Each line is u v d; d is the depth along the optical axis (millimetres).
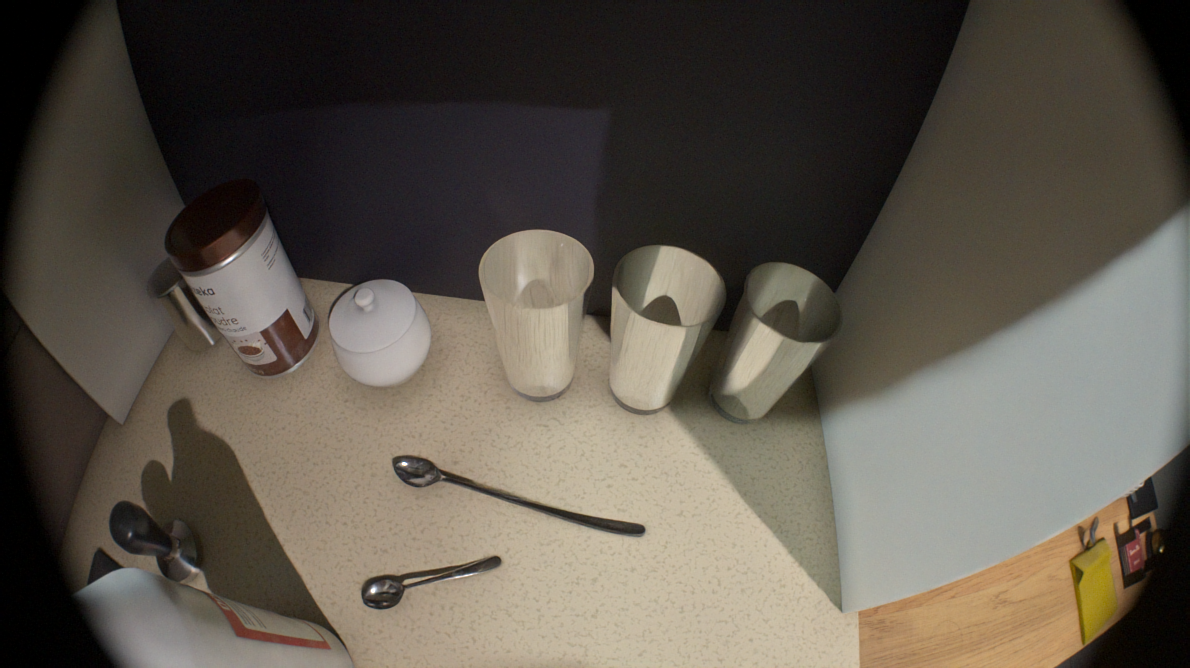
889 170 298
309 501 299
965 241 221
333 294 443
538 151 324
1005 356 179
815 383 417
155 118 284
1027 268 167
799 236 358
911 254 280
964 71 207
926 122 258
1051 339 146
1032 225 162
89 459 250
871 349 324
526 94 289
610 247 388
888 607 376
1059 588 344
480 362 407
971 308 212
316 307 429
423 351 363
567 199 354
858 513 296
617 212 360
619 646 260
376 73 277
